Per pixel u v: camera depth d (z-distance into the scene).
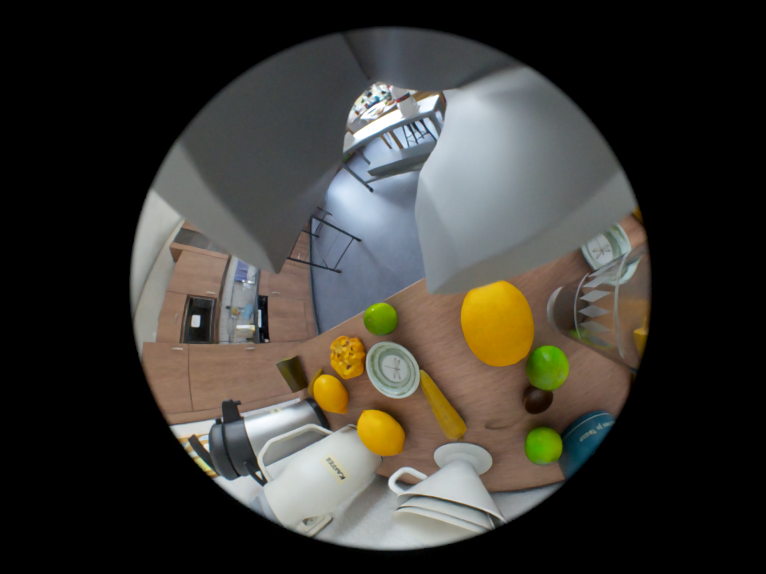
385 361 0.208
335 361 0.237
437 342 0.178
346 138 0.864
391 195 1.458
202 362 0.446
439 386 0.164
